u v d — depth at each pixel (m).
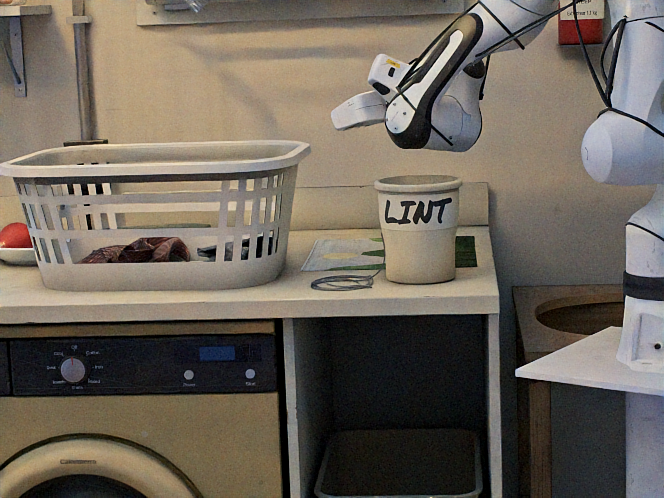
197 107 3.109
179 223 3.047
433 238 2.470
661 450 2.307
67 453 2.511
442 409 3.177
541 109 3.050
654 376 2.231
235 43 3.079
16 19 3.102
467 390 3.165
